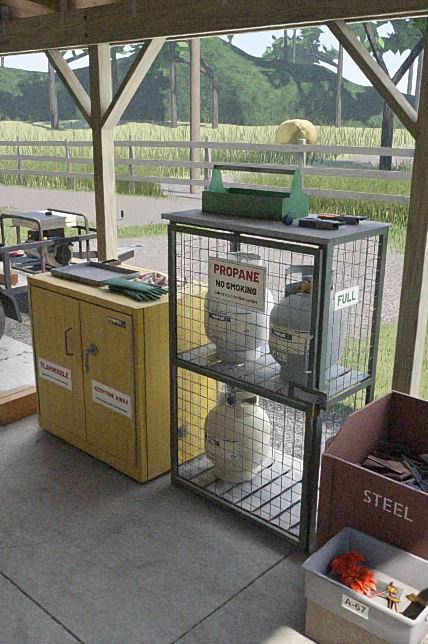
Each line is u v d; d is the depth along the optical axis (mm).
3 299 5002
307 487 2608
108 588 2509
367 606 2024
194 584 2534
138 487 3188
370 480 2335
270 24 2807
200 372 2882
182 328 3157
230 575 2585
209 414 3117
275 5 2770
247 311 2819
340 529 2478
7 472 3313
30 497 3099
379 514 2341
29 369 4644
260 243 2496
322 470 2465
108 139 3819
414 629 1938
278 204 2628
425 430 2695
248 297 2598
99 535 2824
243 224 2562
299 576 2582
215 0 2975
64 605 2421
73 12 3651
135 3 3314
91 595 2472
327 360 2632
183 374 3232
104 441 3323
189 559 2676
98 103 3733
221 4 2958
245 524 2907
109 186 3895
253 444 3020
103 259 4014
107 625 2328
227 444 3010
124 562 2655
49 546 2750
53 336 3435
